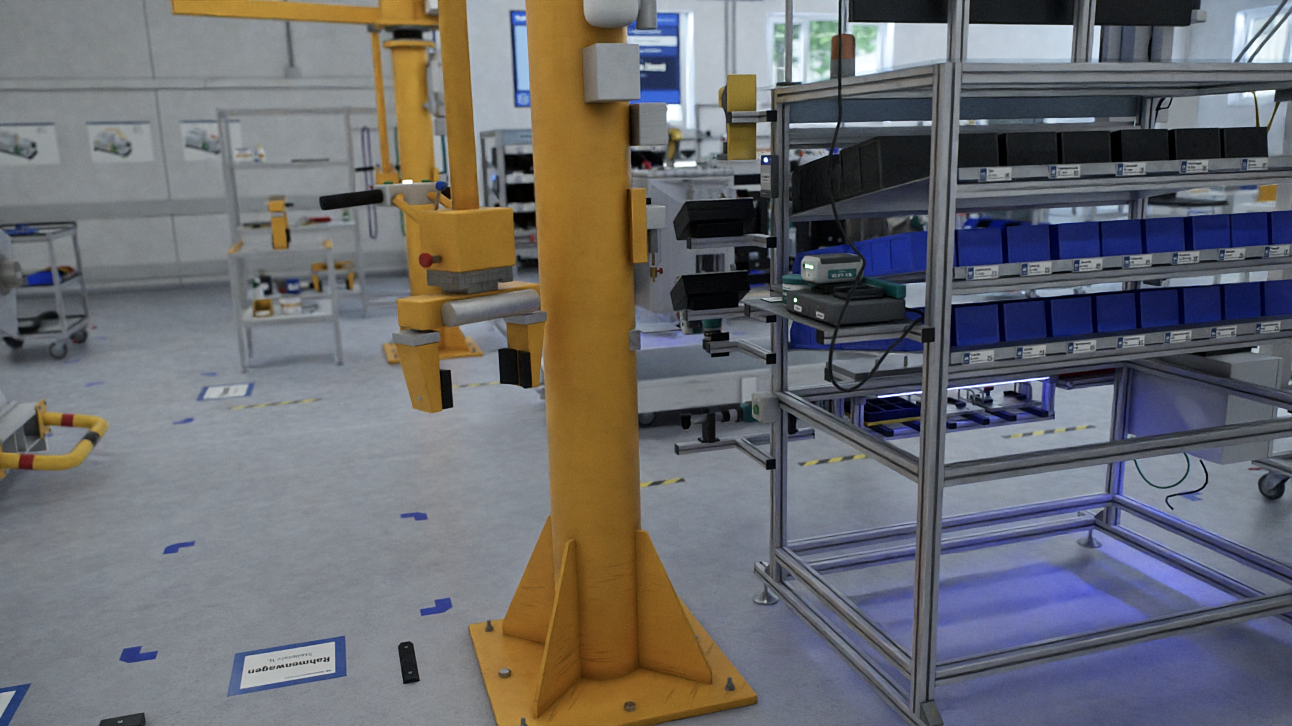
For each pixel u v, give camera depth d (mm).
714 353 2995
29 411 4591
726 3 12086
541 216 2380
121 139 10427
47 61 10085
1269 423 2390
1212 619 2456
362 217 11330
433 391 2126
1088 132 2442
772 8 12301
